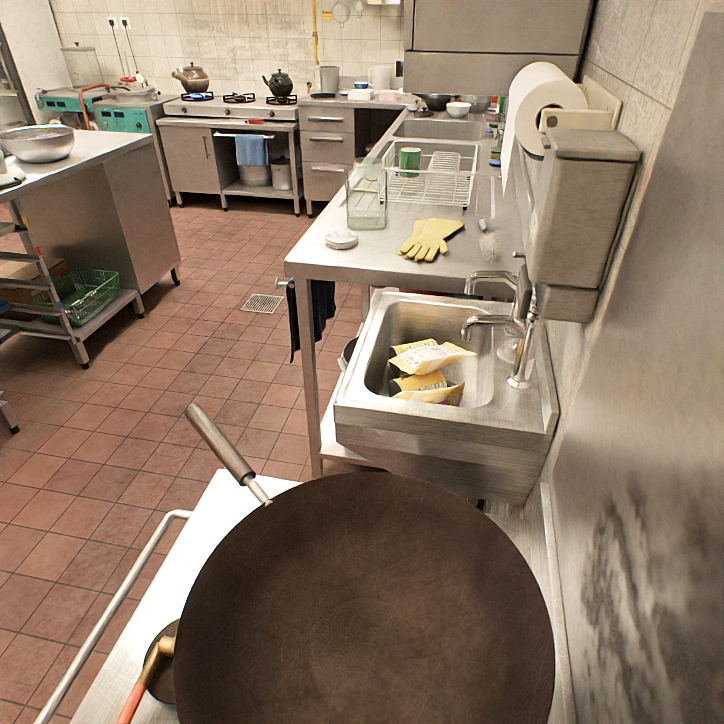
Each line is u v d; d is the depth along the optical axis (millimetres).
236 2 3838
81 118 4044
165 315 2808
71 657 1346
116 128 3897
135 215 2564
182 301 2939
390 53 3831
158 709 631
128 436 2028
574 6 896
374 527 626
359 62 3908
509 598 521
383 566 606
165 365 2424
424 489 619
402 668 521
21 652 1355
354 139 3636
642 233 522
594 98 797
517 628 496
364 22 3748
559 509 717
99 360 2454
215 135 3754
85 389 2271
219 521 859
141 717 623
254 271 3271
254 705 472
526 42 941
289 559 595
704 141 408
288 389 2280
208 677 464
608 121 679
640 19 637
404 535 618
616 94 705
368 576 601
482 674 490
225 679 476
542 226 616
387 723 478
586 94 859
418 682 510
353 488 633
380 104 3448
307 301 1377
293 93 4135
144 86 3941
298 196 3983
